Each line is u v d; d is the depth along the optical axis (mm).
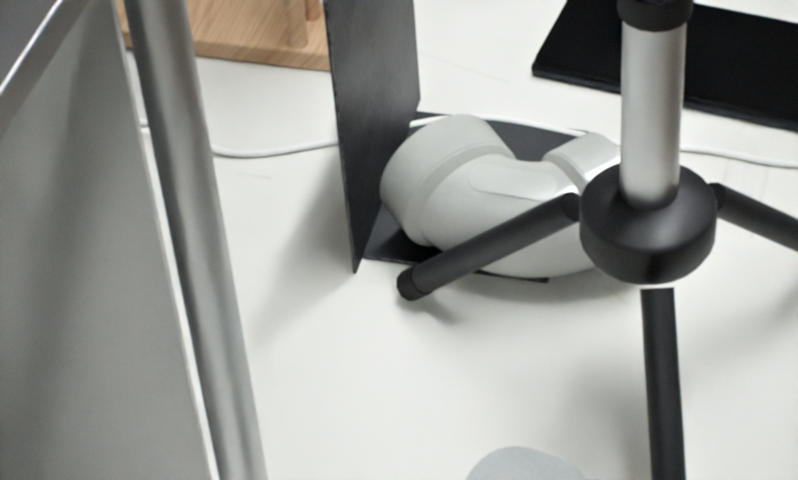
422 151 844
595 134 846
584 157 834
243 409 621
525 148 924
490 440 803
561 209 771
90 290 621
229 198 914
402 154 848
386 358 838
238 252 888
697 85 940
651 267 741
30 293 630
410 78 927
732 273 862
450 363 834
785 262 865
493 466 564
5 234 613
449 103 953
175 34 517
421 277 841
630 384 820
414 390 825
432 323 851
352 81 824
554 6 1002
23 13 444
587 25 976
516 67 969
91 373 651
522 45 981
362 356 840
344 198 843
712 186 775
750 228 791
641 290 739
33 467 698
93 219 597
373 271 875
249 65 981
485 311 854
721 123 932
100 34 542
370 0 835
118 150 572
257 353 844
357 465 798
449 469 794
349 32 809
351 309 859
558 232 827
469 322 850
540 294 860
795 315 843
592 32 972
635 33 686
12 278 627
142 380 645
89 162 580
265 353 844
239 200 912
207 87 971
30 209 602
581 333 842
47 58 444
